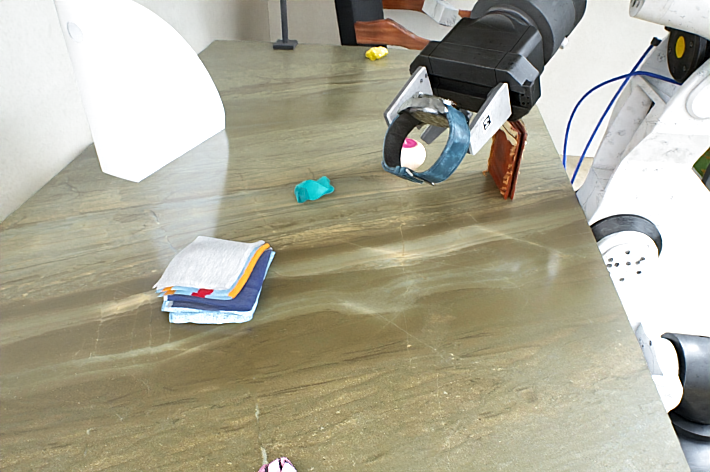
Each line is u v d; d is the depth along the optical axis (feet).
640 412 1.694
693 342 3.525
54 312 2.018
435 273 2.256
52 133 3.293
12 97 2.918
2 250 2.327
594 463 1.547
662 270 6.010
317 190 2.683
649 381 1.798
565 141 3.182
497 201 2.738
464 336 1.961
